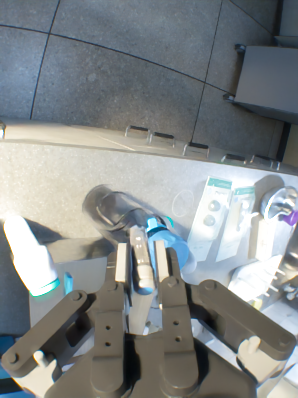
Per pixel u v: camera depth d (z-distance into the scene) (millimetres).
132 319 472
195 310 137
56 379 103
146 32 1310
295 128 2335
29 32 980
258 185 709
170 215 543
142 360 101
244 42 1756
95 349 100
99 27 1158
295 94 1413
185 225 580
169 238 309
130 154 441
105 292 137
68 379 92
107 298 133
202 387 87
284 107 1475
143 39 1317
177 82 1545
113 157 424
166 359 92
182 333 105
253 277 894
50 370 101
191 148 1230
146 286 157
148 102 1480
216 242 675
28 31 975
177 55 1476
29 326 428
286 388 606
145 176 474
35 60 1050
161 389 87
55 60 1104
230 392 83
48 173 370
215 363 96
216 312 137
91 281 386
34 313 343
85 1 1061
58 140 629
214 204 597
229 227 686
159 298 154
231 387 85
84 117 1295
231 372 91
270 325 108
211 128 1840
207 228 629
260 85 1595
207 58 1612
